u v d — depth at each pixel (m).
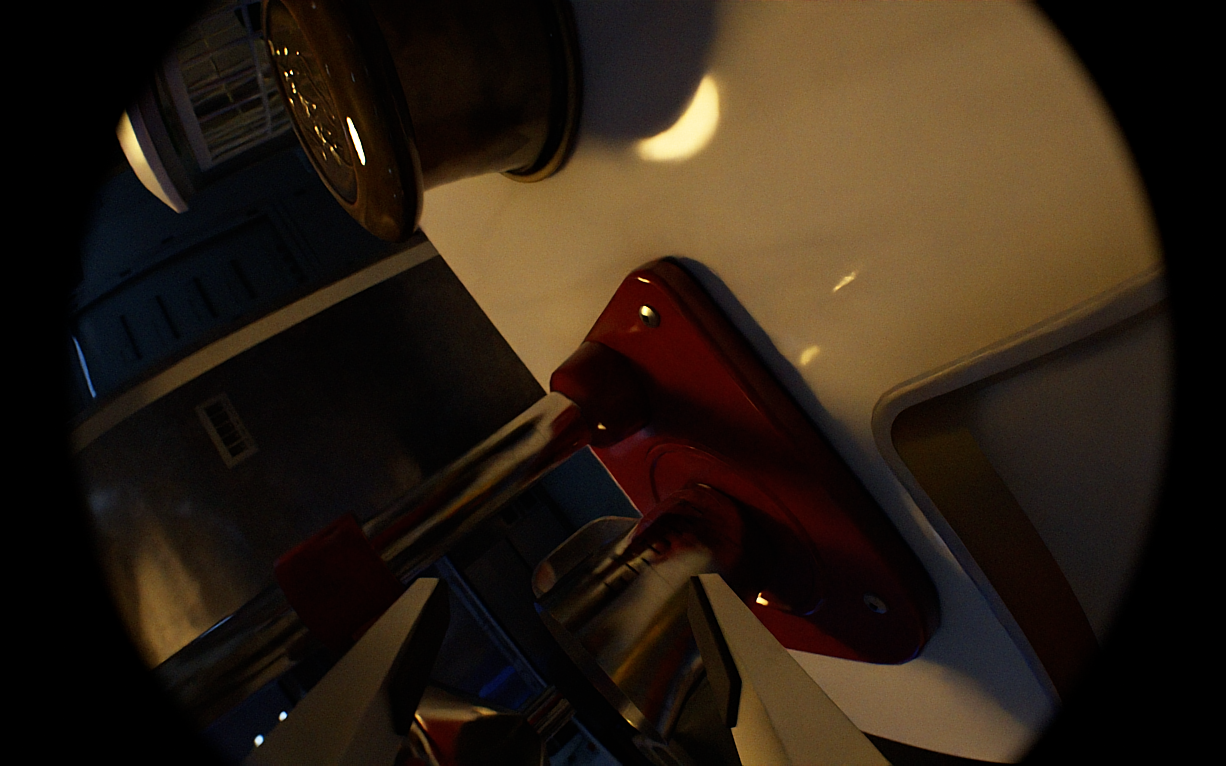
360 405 1.393
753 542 0.216
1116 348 0.096
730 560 0.208
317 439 1.319
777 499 0.201
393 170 0.149
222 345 1.308
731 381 0.184
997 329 0.118
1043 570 0.133
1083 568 0.127
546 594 0.207
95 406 1.115
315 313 1.438
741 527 0.217
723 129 0.147
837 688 0.285
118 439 1.121
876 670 0.243
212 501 1.169
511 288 0.322
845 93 0.116
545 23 0.165
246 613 0.159
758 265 0.166
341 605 0.164
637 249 0.208
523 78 0.171
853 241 0.136
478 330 1.602
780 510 0.201
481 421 1.500
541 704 0.188
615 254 0.221
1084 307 0.084
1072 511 0.123
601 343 0.240
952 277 0.121
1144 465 0.101
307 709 0.061
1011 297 0.112
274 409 1.304
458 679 3.804
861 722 0.286
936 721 0.225
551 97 0.182
